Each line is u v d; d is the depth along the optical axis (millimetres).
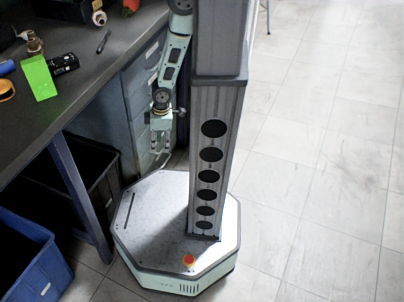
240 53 585
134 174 1458
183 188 1279
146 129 1347
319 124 1753
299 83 2010
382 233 1296
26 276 1056
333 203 1424
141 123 1279
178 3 786
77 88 806
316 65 2110
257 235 1381
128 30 973
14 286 1007
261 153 1679
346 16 2475
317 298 1176
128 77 1075
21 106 790
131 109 1167
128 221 1214
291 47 2293
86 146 1414
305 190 1492
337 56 2146
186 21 832
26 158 691
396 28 2245
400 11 2370
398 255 1231
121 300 1285
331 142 1657
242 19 536
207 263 1061
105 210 1406
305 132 1730
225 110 675
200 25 561
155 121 1092
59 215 1501
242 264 1308
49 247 1117
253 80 2098
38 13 1136
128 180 1531
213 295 1245
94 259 1421
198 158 810
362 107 1791
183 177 1316
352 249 1274
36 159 1442
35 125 731
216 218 1018
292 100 1914
